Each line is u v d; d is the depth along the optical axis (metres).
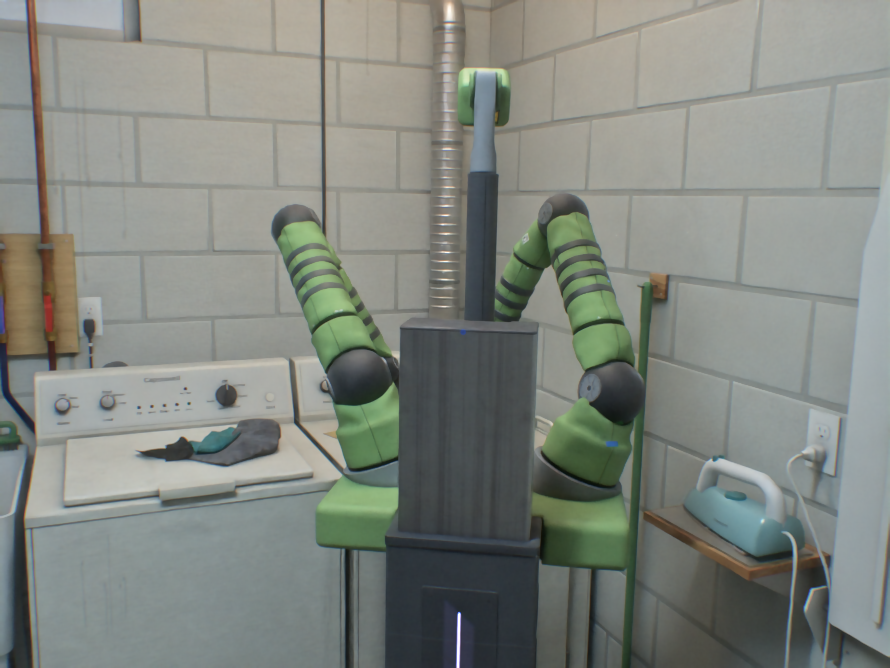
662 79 1.969
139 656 1.844
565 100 2.361
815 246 1.583
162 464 1.980
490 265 1.390
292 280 1.667
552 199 1.670
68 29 2.338
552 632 2.229
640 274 2.084
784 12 1.627
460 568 1.287
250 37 2.467
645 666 2.143
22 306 2.316
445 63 2.616
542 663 2.231
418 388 1.268
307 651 2.005
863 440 1.414
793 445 1.654
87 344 2.418
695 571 1.945
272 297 2.613
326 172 2.619
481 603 1.289
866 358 1.401
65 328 2.368
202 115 2.448
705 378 1.880
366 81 2.625
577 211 1.650
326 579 1.995
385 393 1.540
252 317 2.598
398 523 1.309
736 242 1.772
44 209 2.264
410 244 2.769
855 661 1.521
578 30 2.287
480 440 1.267
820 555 1.517
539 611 2.201
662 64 1.966
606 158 2.192
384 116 2.666
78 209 2.354
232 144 2.494
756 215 1.717
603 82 2.189
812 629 1.514
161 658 1.864
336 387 1.522
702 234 1.867
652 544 2.089
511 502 1.275
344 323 1.565
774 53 1.654
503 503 1.277
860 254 1.493
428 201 2.771
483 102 1.347
